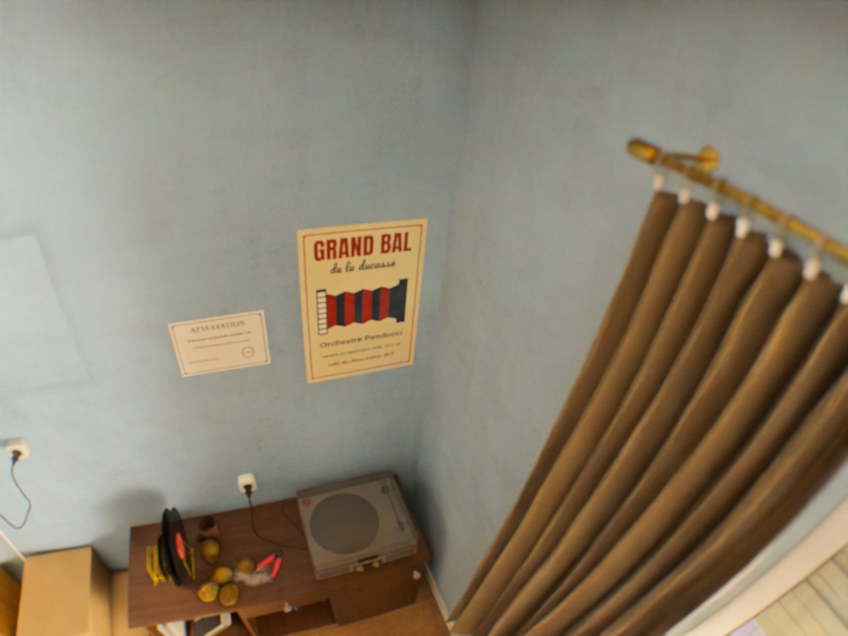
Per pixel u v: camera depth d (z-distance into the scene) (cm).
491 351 128.7
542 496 80.1
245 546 167.0
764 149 48.2
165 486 161.1
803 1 38.0
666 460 56.3
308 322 143.9
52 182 92.3
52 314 109.4
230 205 114.5
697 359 52.3
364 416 178.1
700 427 53.5
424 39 108.0
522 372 114.4
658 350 55.0
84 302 111.7
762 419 48.1
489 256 122.4
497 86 105.0
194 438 153.2
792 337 38.8
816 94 40.0
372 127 117.0
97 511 155.5
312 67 102.7
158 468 154.8
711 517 52.8
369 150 120.4
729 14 47.7
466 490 158.7
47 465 134.9
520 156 101.6
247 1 88.6
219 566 151.6
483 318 130.6
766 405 45.8
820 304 37.3
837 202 40.5
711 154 55.7
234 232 119.0
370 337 156.5
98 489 149.6
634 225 73.0
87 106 87.1
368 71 108.1
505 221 112.3
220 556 161.6
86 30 78.2
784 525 42.6
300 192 119.9
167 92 93.1
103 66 84.0
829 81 38.1
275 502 186.3
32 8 70.6
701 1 51.0
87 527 158.4
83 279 108.3
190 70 92.5
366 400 173.4
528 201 101.7
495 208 115.8
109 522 161.3
